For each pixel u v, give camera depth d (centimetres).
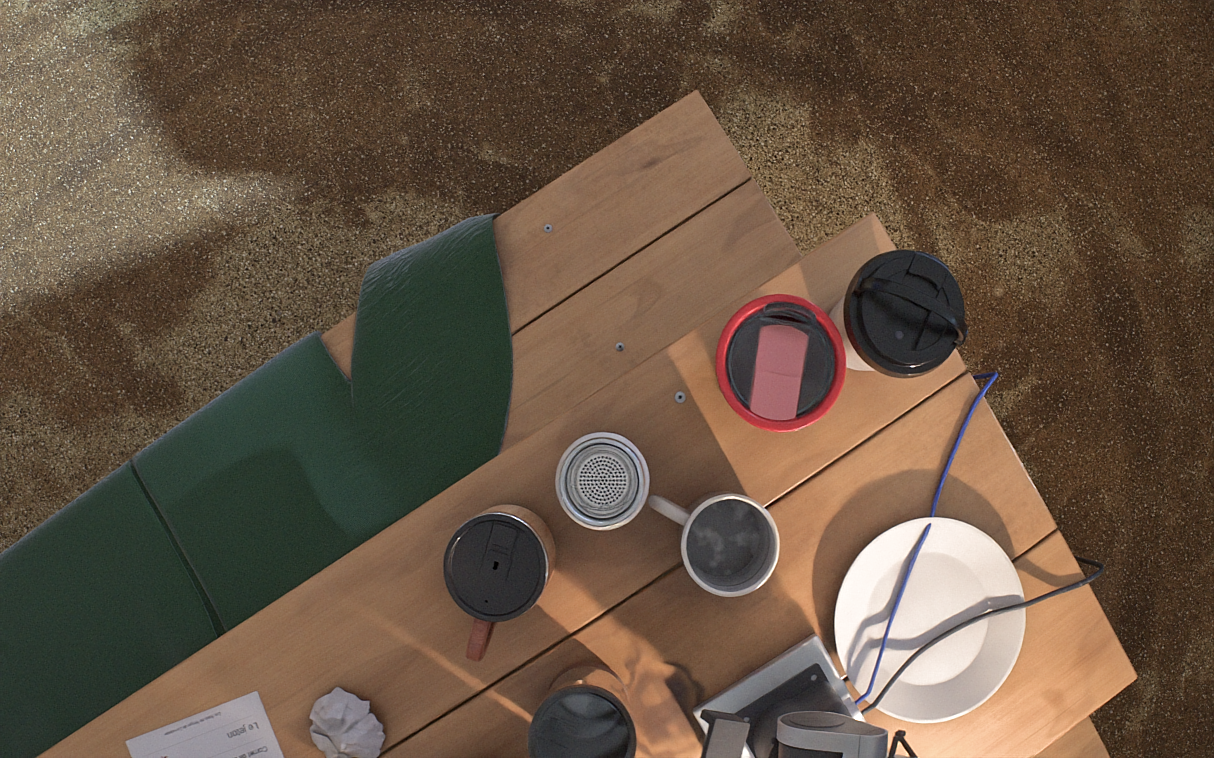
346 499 126.0
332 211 175.7
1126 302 175.3
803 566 96.5
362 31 177.3
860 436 97.1
